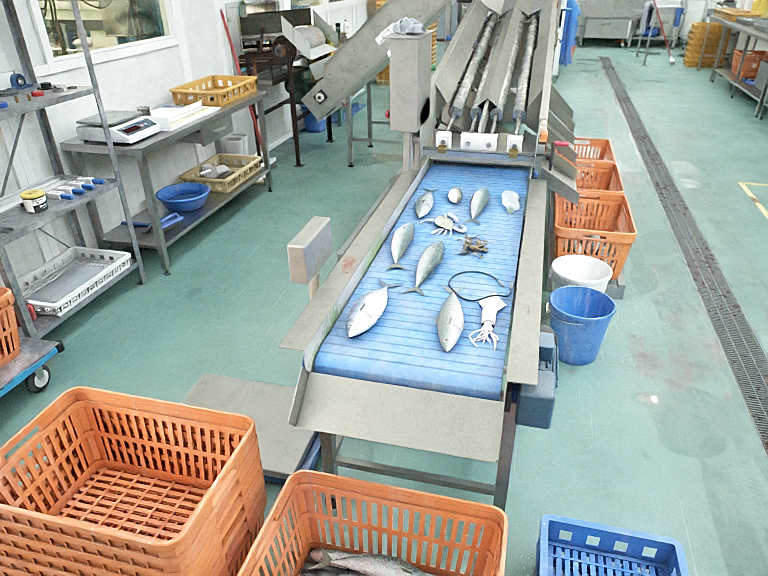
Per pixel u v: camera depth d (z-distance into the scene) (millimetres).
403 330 1666
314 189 4821
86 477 1793
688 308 3158
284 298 3271
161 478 1800
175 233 3573
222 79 4427
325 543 1746
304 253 1685
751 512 1996
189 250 3819
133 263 3331
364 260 1975
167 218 3595
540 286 1785
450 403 1466
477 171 2908
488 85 3121
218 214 4357
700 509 2007
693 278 3455
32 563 1449
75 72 3302
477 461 2204
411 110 2601
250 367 2719
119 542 1306
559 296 2790
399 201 2417
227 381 2465
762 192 4709
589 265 3079
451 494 2069
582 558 1732
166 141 3286
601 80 9052
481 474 2148
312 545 1758
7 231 2516
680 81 8947
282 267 3601
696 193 4696
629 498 2050
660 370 2684
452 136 3098
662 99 7817
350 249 2019
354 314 1645
